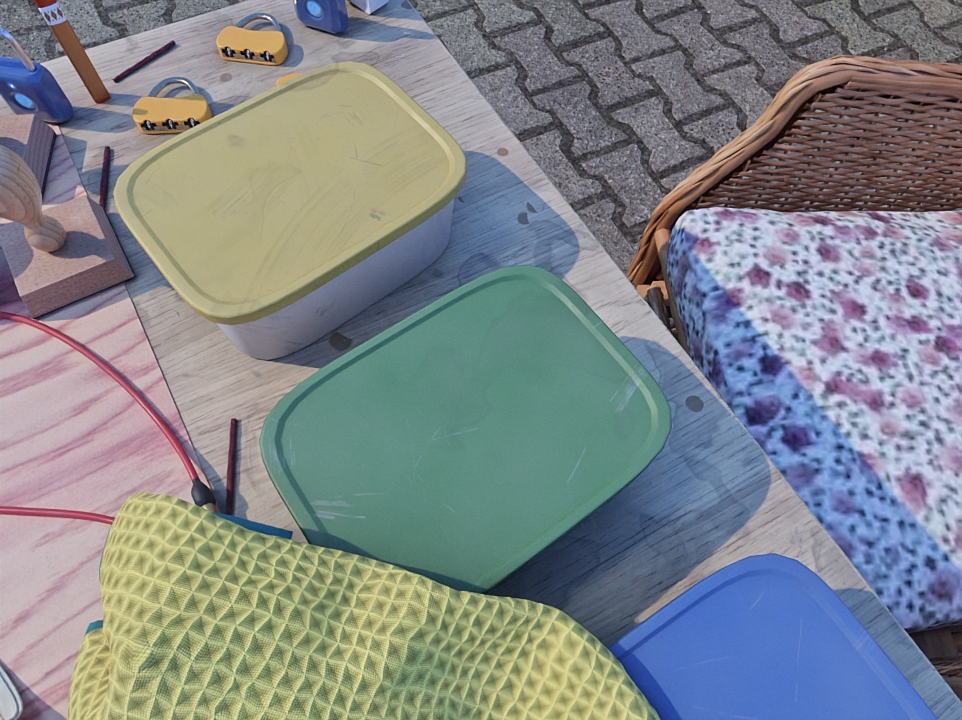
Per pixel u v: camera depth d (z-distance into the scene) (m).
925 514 0.655
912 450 0.682
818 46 1.741
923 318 0.753
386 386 0.334
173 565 0.236
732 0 1.807
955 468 0.676
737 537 0.379
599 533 0.376
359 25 0.552
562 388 0.339
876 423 0.693
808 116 0.768
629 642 0.285
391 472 0.315
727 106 1.630
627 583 0.365
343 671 0.237
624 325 0.437
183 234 0.368
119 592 0.234
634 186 1.498
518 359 0.345
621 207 1.473
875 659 0.287
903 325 0.747
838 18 1.796
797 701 0.280
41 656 0.333
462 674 0.261
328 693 0.231
